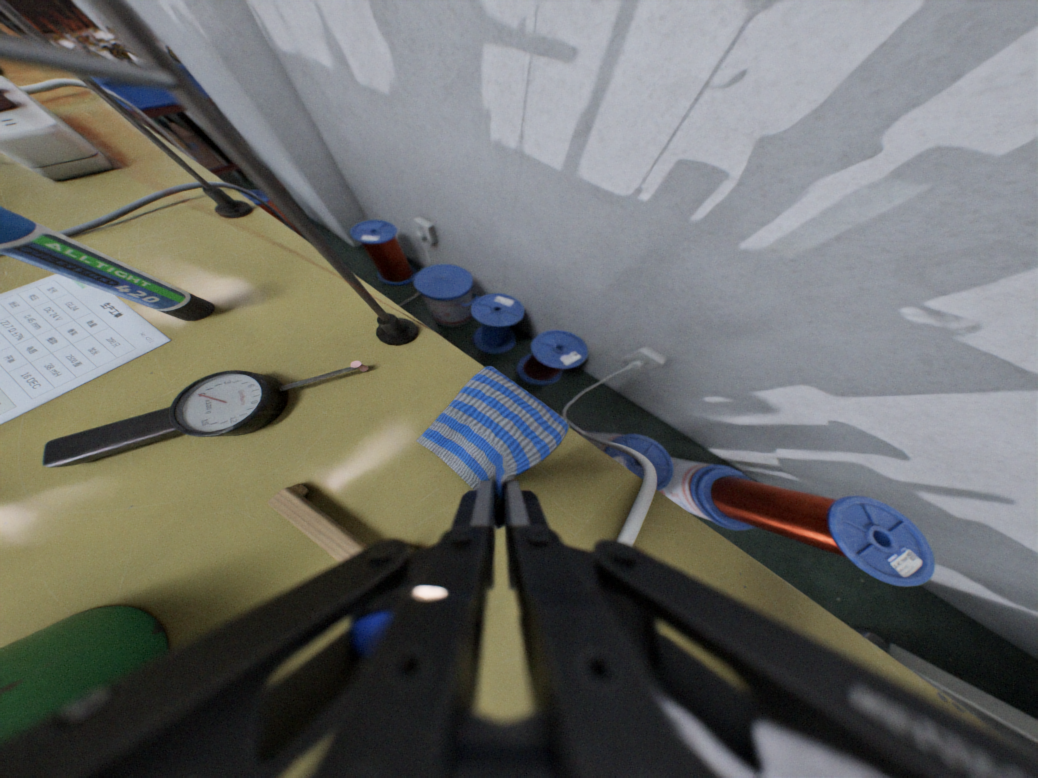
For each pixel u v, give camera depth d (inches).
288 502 4.40
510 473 3.77
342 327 6.65
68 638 3.39
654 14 9.89
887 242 10.76
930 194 9.25
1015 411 12.44
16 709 2.72
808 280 13.42
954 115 7.93
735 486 20.50
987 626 27.23
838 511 14.27
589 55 11.88
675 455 34.16
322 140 33.47
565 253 22.64
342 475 5.04
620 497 5.13
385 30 16.91
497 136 17.90
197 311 6.34
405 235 41.23
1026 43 6.67
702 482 22.36
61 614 3.93
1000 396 12.35
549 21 11.82
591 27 11.16
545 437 4.81
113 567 4.22
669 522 4.97
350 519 4.71
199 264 7.39
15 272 6.90
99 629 3.57
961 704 22.17
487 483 3.64
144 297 5.44
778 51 8.90
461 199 25.62
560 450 5.49
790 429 22.51
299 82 26.98
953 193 8.96
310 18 19.82
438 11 14.22
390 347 6.45
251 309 6.76
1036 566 18.22
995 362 11.56
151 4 24.23
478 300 31.24
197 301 6.31
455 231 31.00
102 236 7.70
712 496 21.64
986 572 21.49
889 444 17.85
